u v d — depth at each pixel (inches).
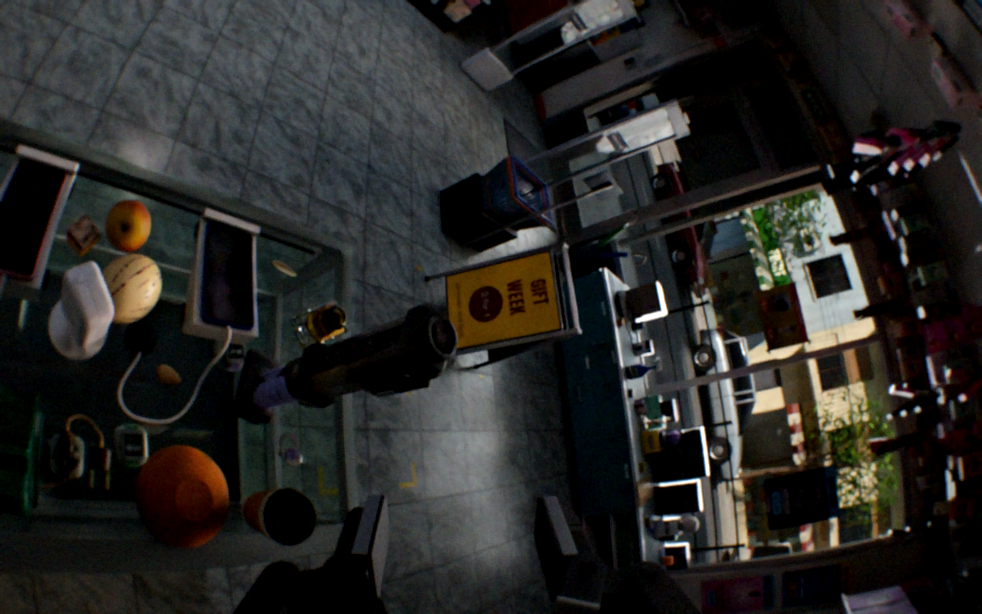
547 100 183.46
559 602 4.00
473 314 87.56
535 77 177.49
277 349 31.80
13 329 19.13
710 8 142.43
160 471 14.47
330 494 62.26
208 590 41.83
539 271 84.63
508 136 149.23
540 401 124.04
